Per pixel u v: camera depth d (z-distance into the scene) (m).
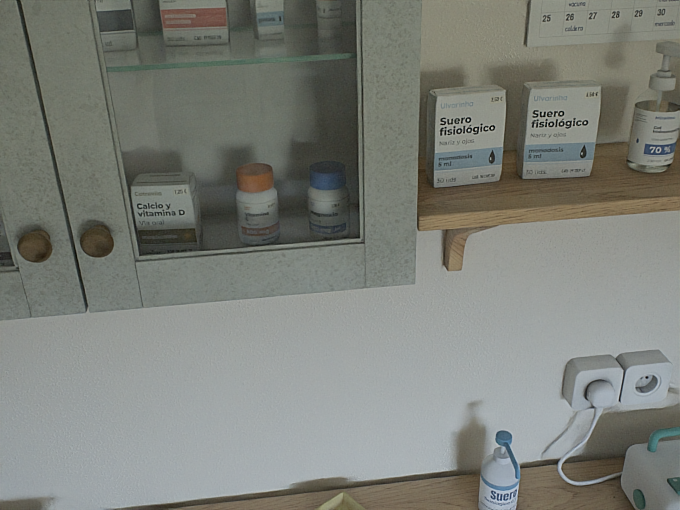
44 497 1.229
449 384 1.225
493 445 1.301
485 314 1.168
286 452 1.249
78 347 1.103
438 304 1.148
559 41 0.968
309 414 1.217
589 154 0.926
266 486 1.279
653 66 1.011
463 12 0.945
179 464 1.232
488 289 1.147
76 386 1.135
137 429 1.188
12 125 0.724
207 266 0.822
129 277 0.816
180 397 1.169
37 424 1.159
